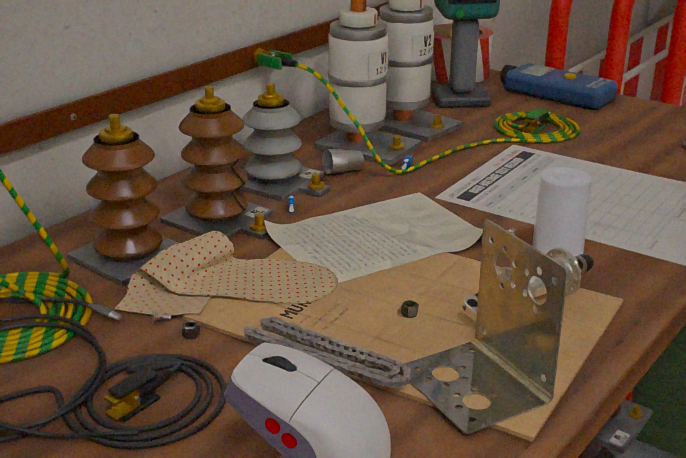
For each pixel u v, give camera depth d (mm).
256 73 1256
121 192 910
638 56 1831
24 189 1005
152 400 746
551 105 1406
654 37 1876
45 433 702
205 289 898
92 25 1020
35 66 976
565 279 693
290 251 972
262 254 977
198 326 833
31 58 969
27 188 1008
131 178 918
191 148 1001
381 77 1196
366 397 641
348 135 1248
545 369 738
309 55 1338
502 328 778
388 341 821
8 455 693
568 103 1405
